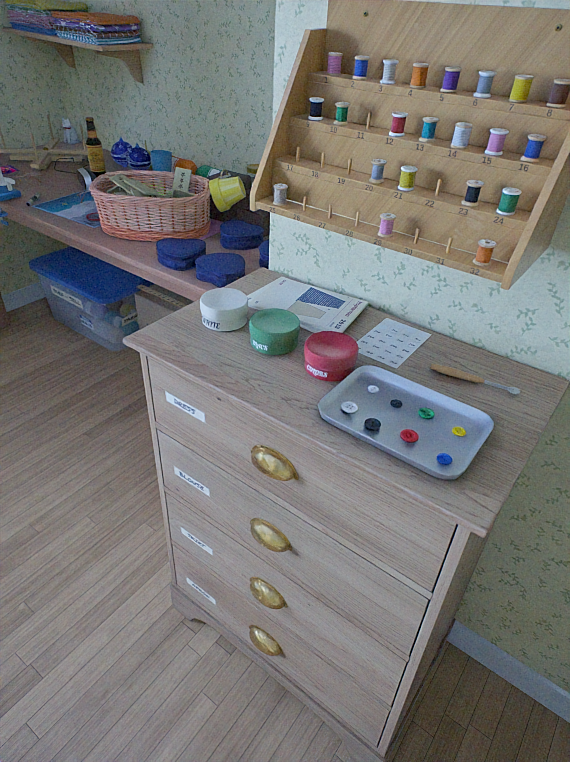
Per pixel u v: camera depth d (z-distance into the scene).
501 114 0.788
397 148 0.854
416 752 1.293
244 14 1.865
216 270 1.496
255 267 1.633
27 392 2.296
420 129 0.866
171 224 1.833
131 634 1.484
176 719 1.324
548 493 1.100
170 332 1.019
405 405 0.868
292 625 1.162
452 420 0.843
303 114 0.964
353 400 0.873
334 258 1.149
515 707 1.383
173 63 2.143
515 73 0.796
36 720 1.314
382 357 0.981
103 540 1.720
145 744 1.281
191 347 0.982
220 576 1.272
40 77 2.517
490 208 0.787
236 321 1.025
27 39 2.287
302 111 0.967
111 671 1.406
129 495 1.869
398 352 0.997
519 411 0.873
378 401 0.873
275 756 1.272
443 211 0.808
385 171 0.883
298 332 0.975
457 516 0.695
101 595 1.571
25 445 2.044
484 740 1.320
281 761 1.265
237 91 2.022
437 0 0.820
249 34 1.887
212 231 1.843
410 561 0.822
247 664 1.432
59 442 2.063
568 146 0.710
